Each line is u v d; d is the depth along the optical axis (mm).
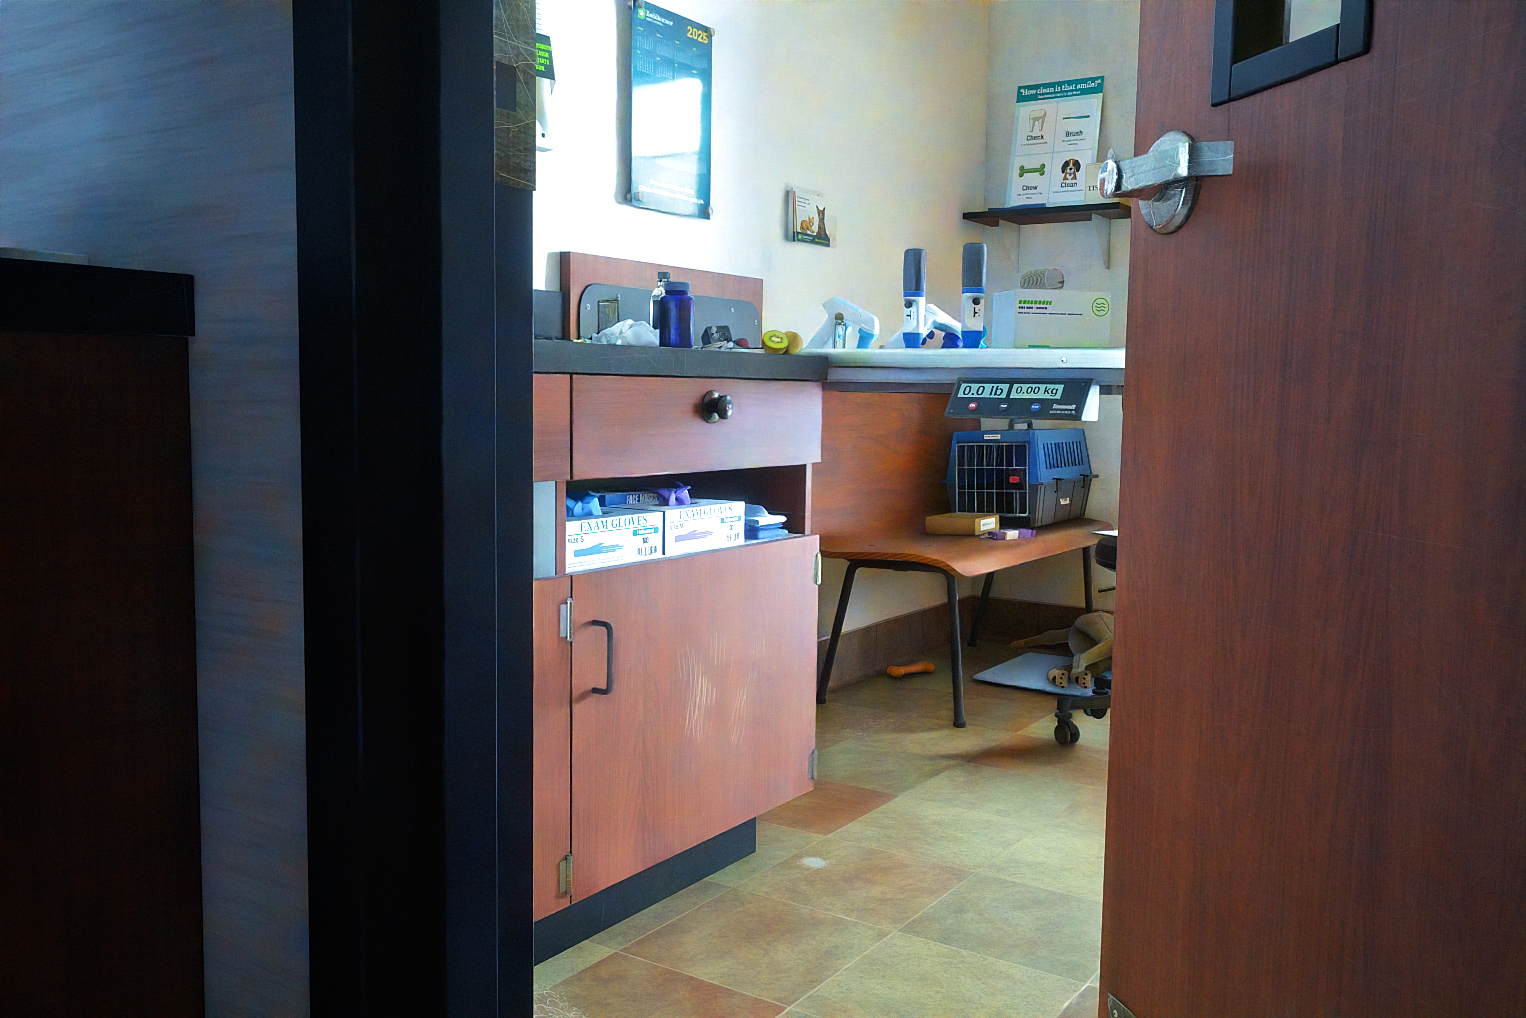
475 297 773
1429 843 845
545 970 1854
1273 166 993
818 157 3401
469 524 781
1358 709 908
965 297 2342
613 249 2742
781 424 2174
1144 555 1176
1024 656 4035
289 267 766
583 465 1764
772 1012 1739
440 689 774
